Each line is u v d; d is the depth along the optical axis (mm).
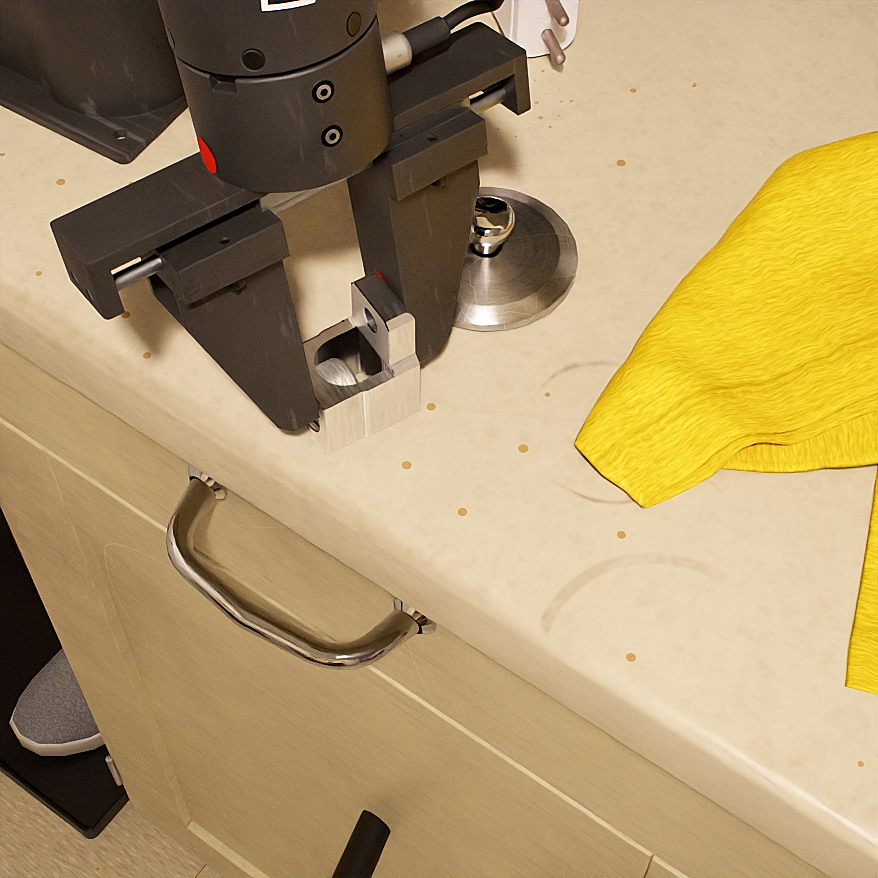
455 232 484
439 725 687
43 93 603
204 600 769
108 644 946
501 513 498
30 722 1376
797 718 458
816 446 506
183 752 1060
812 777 447
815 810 443
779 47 628
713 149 594
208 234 430
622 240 567
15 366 698
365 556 510
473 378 530
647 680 465
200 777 1082
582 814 656
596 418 505
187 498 636
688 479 504
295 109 403
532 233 557
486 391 527
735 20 637
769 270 538
